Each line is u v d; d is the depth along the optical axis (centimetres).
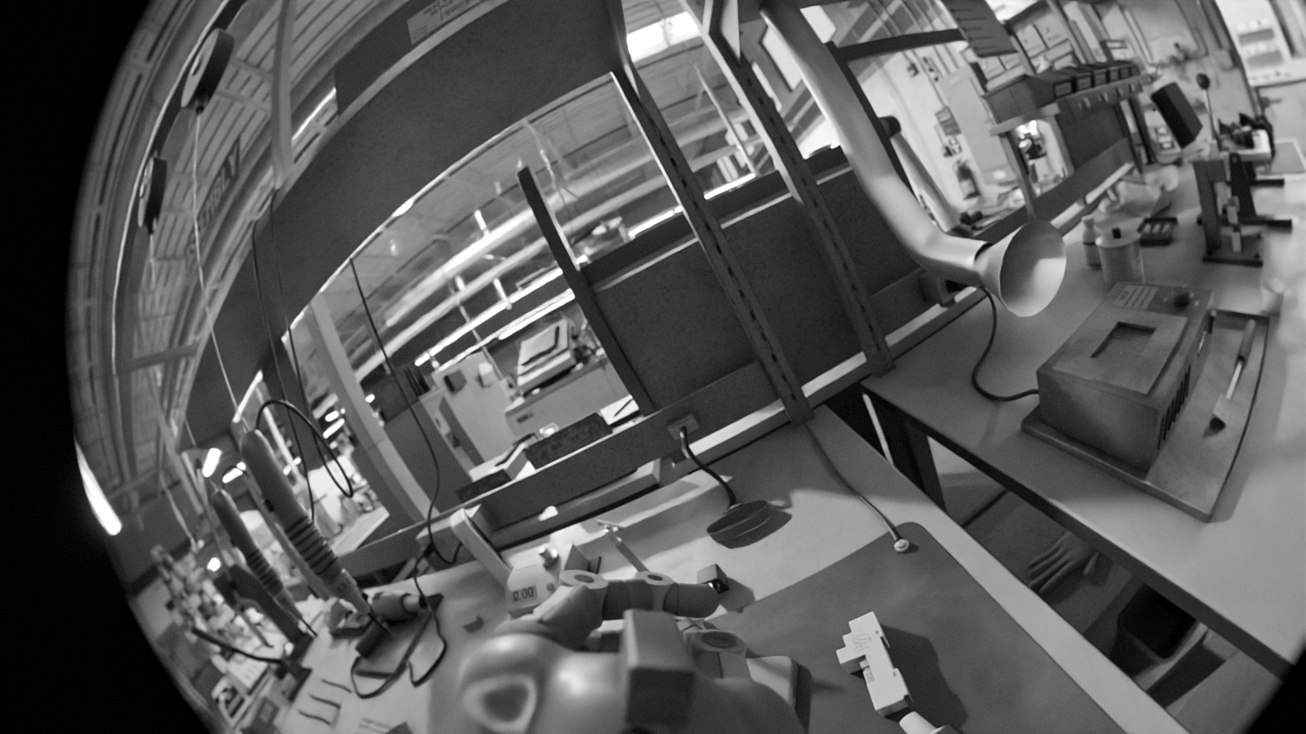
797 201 60.3
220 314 21.5
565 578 13.1
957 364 54.5
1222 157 17.9
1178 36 59.4
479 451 346.3
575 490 61.8
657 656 5.7
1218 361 16.8
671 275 67.2
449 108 35.8
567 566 43.2
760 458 59.7
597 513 75.3
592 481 62.0
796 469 52.1
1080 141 78.1
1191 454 14.4
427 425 91.1
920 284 65.8
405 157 38.0
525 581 41.6
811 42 47.6
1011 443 33.6
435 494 49.2
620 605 13.5
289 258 31.7
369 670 25.1
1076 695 7.8
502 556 51.9
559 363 262.4
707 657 12.3
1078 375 25.3
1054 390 28.3
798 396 62.7
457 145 44.9
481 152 556.9
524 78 40.4
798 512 43.1
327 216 33.5
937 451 148.7
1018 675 12.2
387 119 28.8
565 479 61.3
